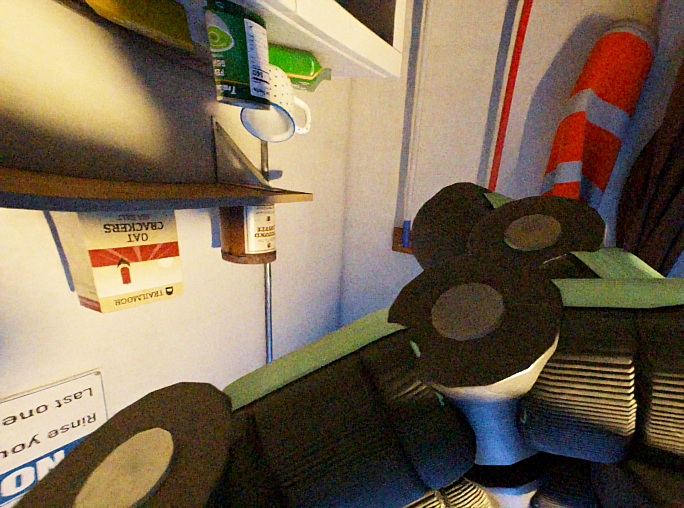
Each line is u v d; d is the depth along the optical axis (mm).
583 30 1121
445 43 1259
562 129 1069
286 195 917
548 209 76
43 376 777
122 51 781
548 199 78
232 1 538
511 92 1160
